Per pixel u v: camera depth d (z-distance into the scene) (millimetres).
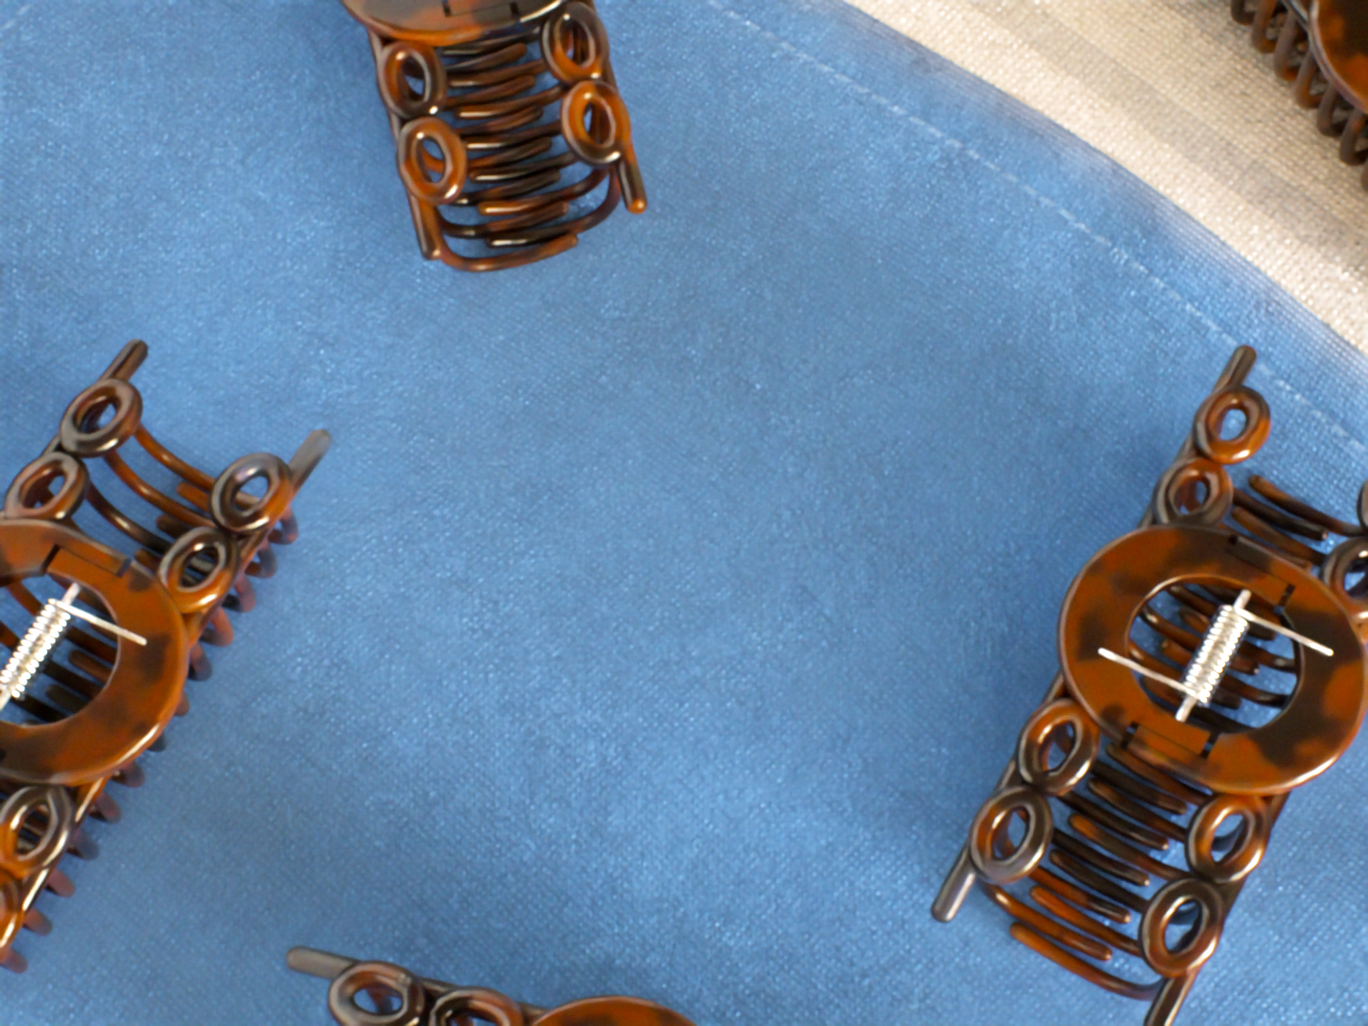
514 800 412
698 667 420
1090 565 385
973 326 443
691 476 433
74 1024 399
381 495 432
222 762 415
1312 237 449
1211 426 397
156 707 378
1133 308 443
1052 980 399
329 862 408
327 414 438
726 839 409
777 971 400
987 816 375
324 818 411
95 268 450
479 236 449
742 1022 397
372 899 406
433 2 424
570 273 448
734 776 413
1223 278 445
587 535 429
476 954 402
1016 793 375
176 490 429
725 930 403
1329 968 399
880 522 429
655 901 405
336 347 443
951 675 418
